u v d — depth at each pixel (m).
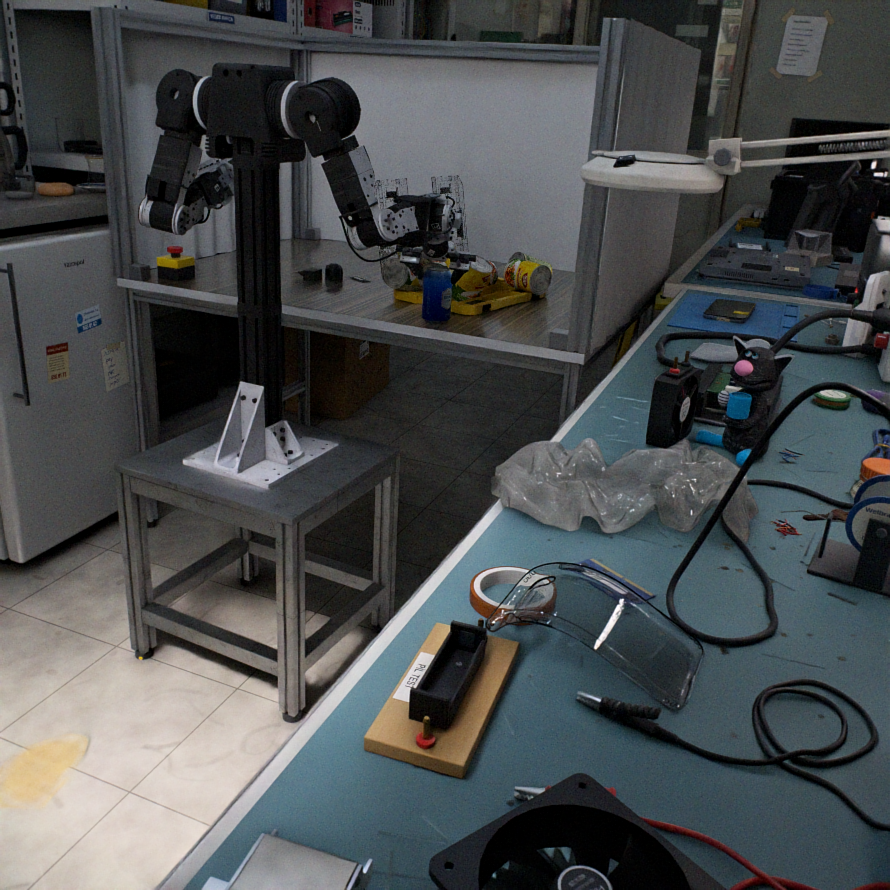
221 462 1.758
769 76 3.471
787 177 2.567
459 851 0.355
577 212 2.593
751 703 0.552
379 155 2.794
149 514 2.482
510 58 2.513
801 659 0.600
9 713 1.752
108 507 2.453
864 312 1.168
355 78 2.743
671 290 1.917
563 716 0.531
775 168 3.568
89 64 2.894
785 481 0.888
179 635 1.846
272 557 2.162
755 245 2.404
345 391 3.350
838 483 0.890
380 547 1.997
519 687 0.555
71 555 2.336
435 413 3.523
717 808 0.468
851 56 3.341
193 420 3.045
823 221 2.351
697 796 0.475
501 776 0.481
